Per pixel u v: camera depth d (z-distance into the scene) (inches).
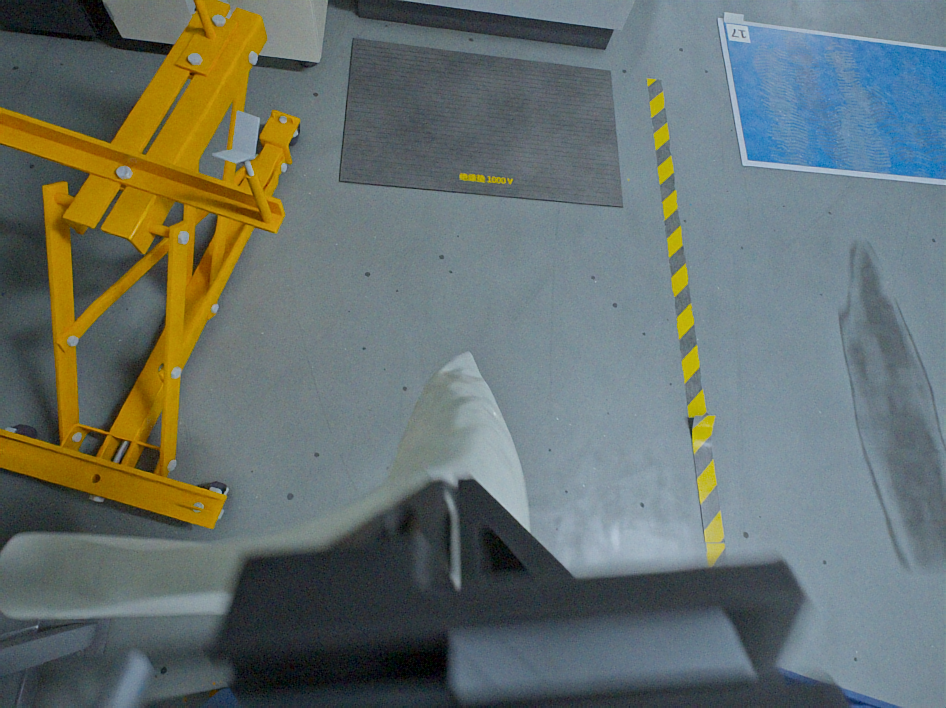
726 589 3.23
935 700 50.96
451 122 63.76
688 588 3.25
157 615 44.29
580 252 60.89
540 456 52.89
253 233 56.00
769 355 60.13
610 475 53.29
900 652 51.89
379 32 66.71
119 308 51.65
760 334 60.83
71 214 34.47
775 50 75.35
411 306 55.93
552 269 59.68
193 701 42.84
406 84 64.54
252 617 3.32
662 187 65.39
